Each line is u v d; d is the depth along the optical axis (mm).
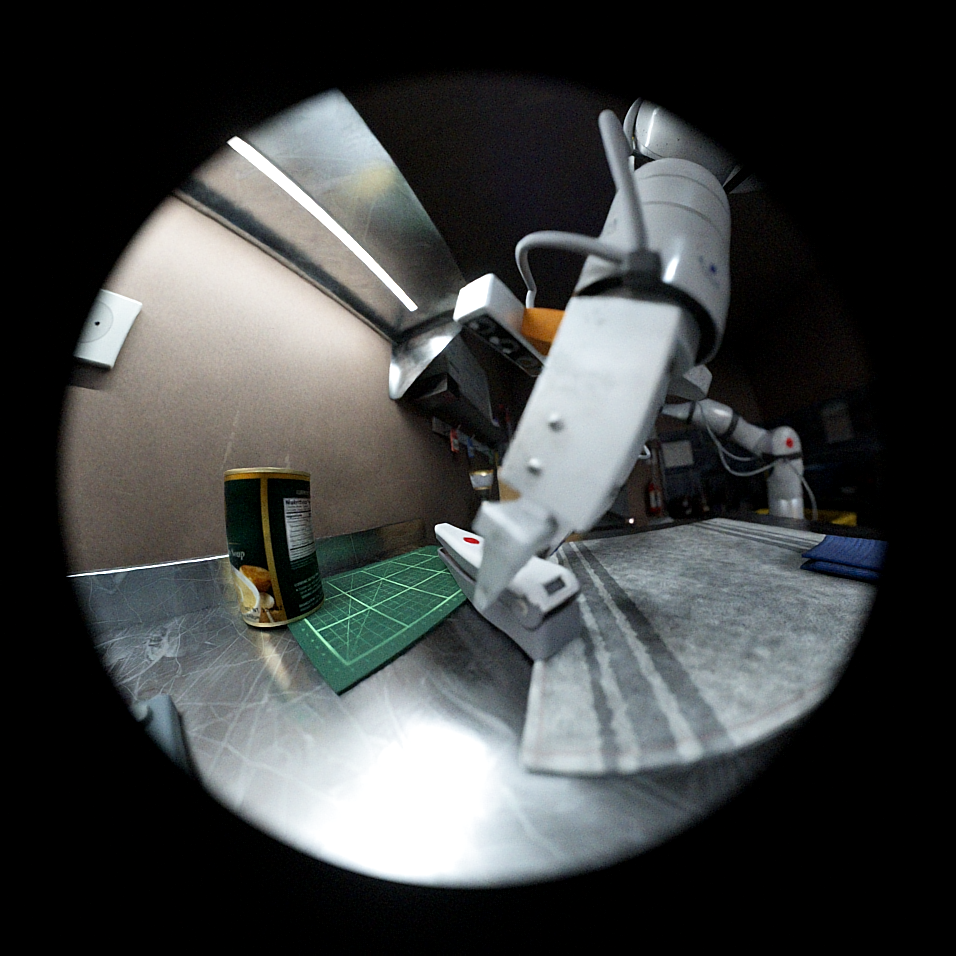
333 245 192
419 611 143
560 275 1294
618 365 51
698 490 1913
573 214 733
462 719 53
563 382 64
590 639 87
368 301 337
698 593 89
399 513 448
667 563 147
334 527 291
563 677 66
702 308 53
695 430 1944
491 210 761
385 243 218
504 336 106
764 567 73
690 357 53
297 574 122
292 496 131
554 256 1109
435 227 194
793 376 817
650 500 2087
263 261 144
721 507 1755
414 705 60
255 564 99
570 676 65
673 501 2050
